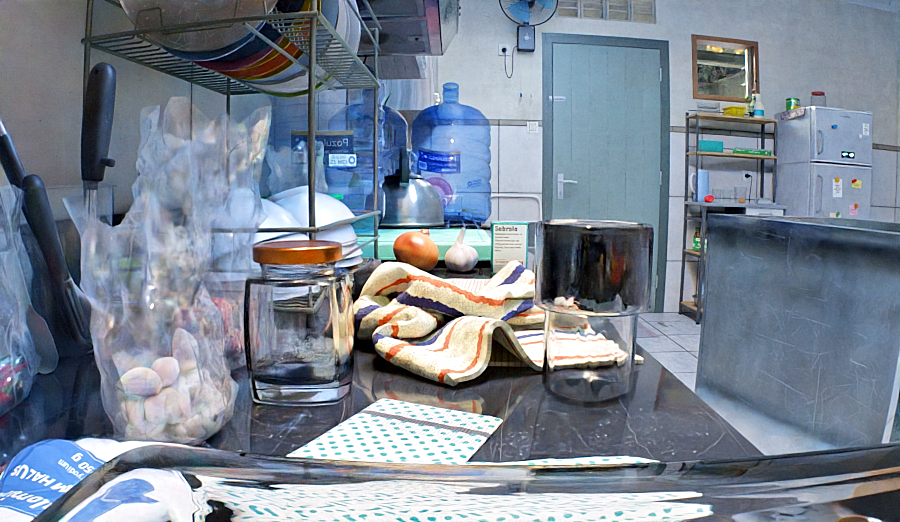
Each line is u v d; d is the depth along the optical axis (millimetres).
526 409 364
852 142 3498
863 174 3528
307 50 710
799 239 1301
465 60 4111
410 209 1473
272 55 665
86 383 385
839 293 1168
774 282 1401
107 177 689
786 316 1354
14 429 293
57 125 574
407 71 2195
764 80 4070
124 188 734
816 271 1244
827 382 1200
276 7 607
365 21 1469
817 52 4019
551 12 4044
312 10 530
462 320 466
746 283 1520
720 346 1644
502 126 4176
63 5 555
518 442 314
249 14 559
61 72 570
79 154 623
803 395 1281
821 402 1217
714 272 1674
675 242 4271
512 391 398
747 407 1505
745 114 4054
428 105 3313
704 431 317
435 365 413
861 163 3517
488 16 4059
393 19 1457
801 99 4081
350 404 371
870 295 1074
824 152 3515
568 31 4062
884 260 1033
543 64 4096
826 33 3992
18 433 289
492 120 4171
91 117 483
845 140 3498
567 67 4094
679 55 4065
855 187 3542
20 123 508
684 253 4191
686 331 3751
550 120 4154
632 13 4047
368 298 522
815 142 3509
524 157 4205
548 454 298
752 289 1493
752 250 1490
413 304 497
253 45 627
